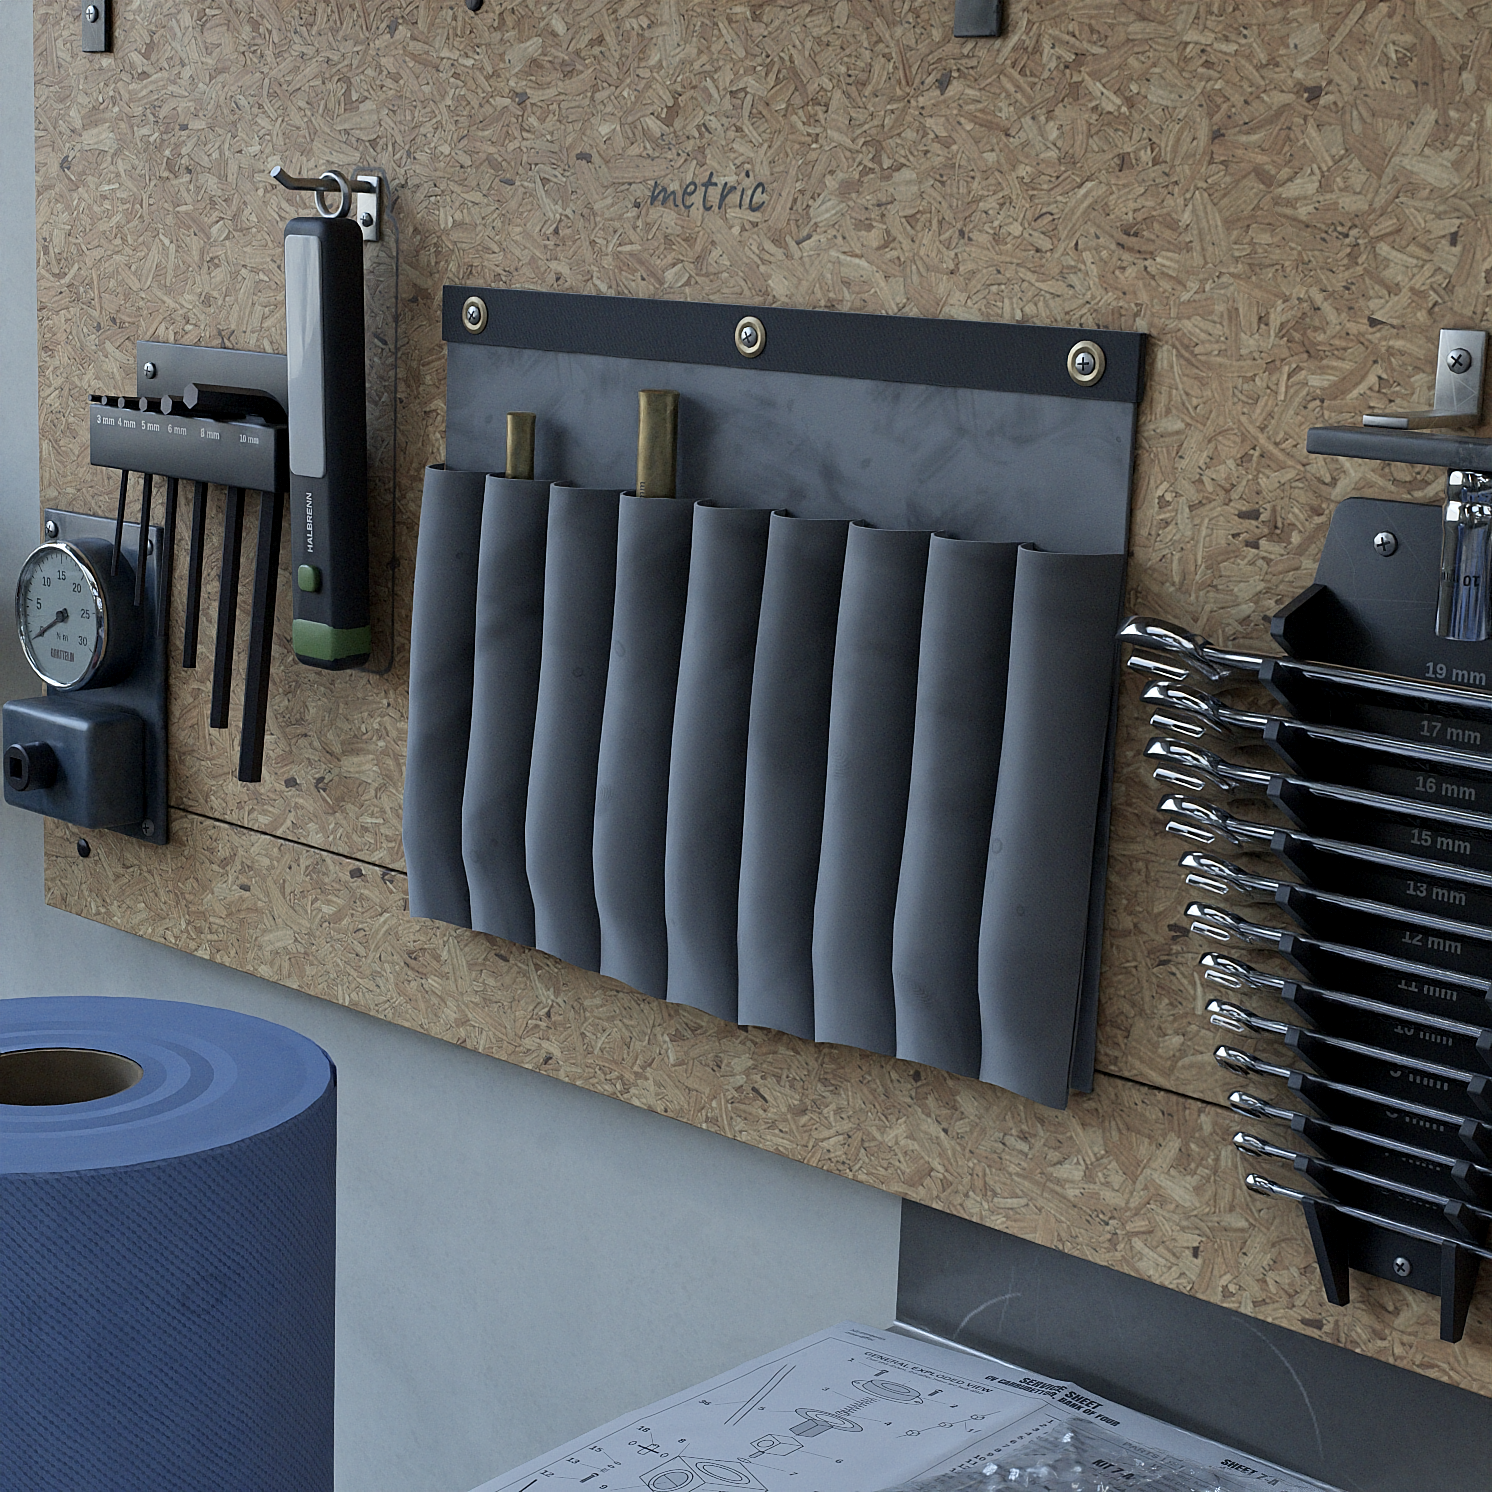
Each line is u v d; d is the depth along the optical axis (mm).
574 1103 1234
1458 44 846
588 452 1122
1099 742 958
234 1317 608
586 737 1112
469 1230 1295
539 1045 1192
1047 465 967
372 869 1255
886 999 1025
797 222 1036
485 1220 1287
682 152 1071
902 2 989
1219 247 913
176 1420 601
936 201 990
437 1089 1299
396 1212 1331
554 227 1124
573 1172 1241
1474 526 790
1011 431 976
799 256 1037
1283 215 895
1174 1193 972
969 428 989
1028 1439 978
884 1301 1121
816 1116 1085
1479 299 852
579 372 1120
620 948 1107
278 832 1299
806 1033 1056
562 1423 1267
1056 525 968
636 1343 1226
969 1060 1003
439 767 1166
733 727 1059
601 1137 1225
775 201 1042
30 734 1360
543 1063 1191
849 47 1008
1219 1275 963
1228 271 911
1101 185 941
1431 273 862
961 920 989
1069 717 950
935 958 991
